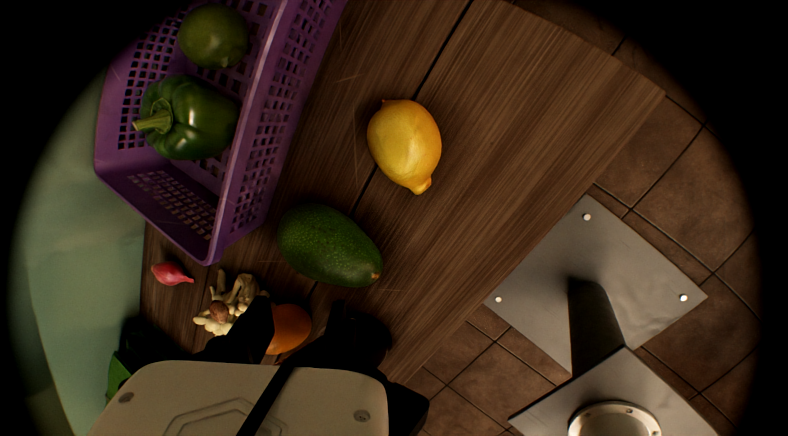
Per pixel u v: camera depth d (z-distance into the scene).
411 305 0.314
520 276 1.017
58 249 0.370
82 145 0.313
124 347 0.607
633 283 0.881
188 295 0.475
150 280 0.511
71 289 0.425
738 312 0.783
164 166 0.373
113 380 0.503
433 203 0.268
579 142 0.207
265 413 0.102
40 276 0.367
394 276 0.310
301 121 0.290
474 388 1.269
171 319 0.526
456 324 0.301
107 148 0.320
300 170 0.310
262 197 0.315
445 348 1.256
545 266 0.974
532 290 1.018
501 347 1.154
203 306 0.468
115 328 0.554
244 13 0.265
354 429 0.103
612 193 0.836
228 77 0.300
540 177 0.227
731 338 0.814
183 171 0.377
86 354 0.529
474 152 0.240
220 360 0.144
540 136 0.217
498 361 1.180
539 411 0.486
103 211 0.395
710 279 0.795
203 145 0.275
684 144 0.711
